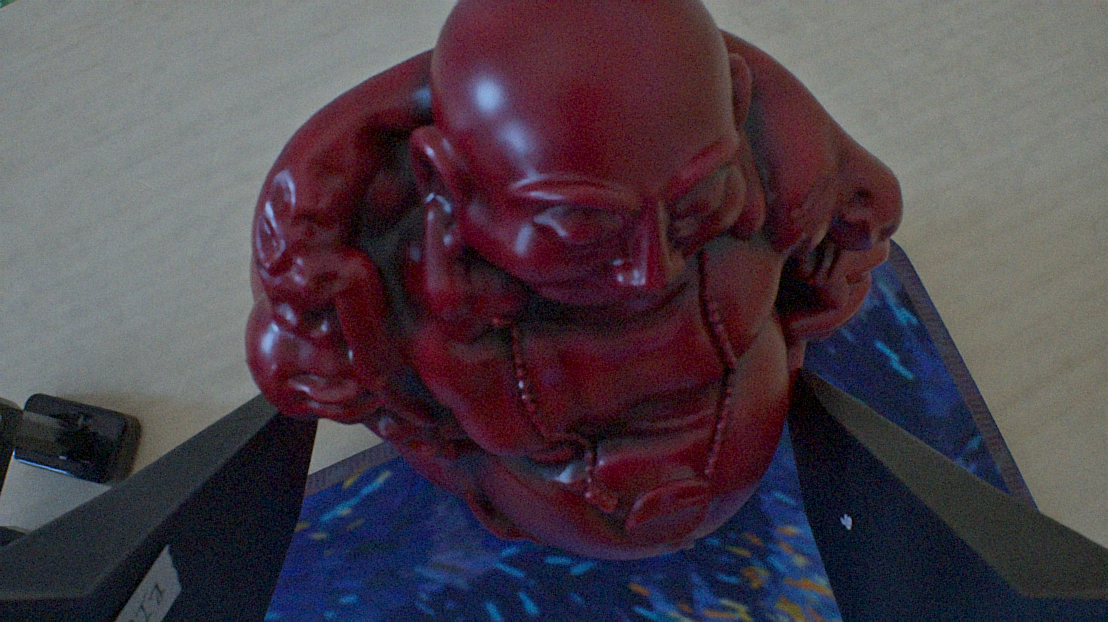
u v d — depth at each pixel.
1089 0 0.216
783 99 0.087
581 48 0.062
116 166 0.197
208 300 0.190
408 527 0.177
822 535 0.113
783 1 0.212
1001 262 0.197
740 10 0.211
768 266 0.091
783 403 0.106
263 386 0.087
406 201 0.081
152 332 0.188
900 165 0.202
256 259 0.080
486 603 0.174
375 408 0.088
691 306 0.087
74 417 0.182
